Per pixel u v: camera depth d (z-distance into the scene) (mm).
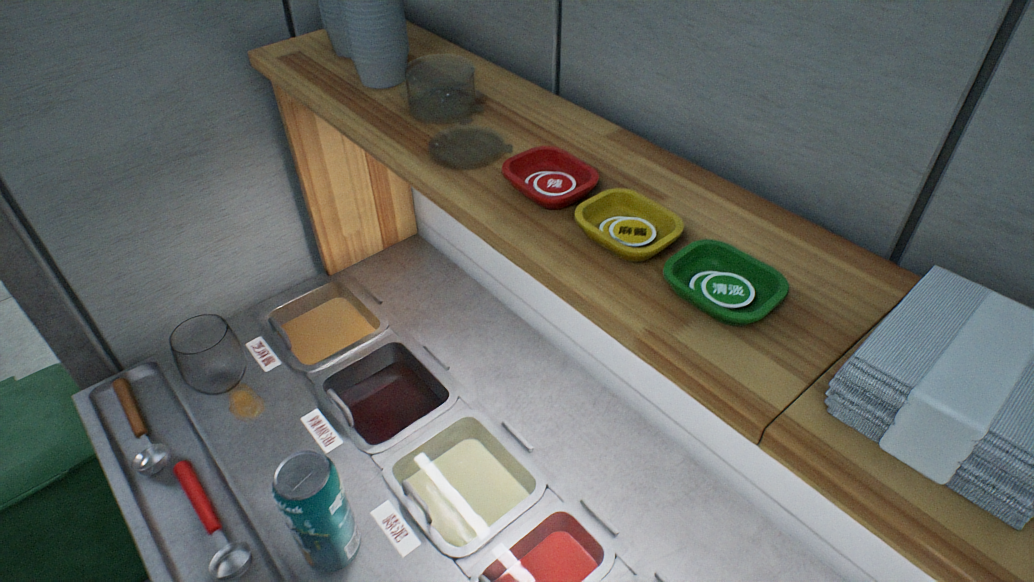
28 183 825
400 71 818
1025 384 371
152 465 834
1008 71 427
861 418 409
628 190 582
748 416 427
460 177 639
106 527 1438
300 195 1093
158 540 789
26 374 2127
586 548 813
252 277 1114
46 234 869
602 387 954
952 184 485
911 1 451
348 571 762
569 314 942
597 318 511
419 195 1152
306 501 653
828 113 533
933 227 510
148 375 985
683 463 859
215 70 902
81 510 1365
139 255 966
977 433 351
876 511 377
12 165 804
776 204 612
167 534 798
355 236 1137
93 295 952
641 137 707
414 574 758
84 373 999
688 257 522
